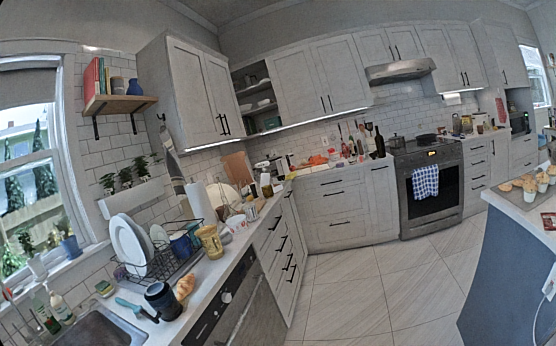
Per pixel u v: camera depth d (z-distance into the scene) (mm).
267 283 1012
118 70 881
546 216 193
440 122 1899
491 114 1443
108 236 722
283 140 2436
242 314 632
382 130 2123
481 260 550
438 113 1881
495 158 1291
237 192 1528
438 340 634
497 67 1050
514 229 343
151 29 1152
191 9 1617
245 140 2551
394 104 2015
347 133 2234
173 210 1223
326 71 1840
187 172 1442
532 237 235
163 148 1042
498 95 1206
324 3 1893
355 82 1798
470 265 1014
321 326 1139
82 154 654
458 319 647
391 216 1741
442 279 1072
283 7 2013
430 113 1913
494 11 1043
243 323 694
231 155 1838
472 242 1218
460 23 1225
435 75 1536
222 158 1893
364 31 1624
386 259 1611
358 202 1792
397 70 1529
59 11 322
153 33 1179
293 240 1607
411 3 1585
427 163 1486
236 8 1897
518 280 259
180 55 1076
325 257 1983
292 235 1610
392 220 1746
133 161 980
